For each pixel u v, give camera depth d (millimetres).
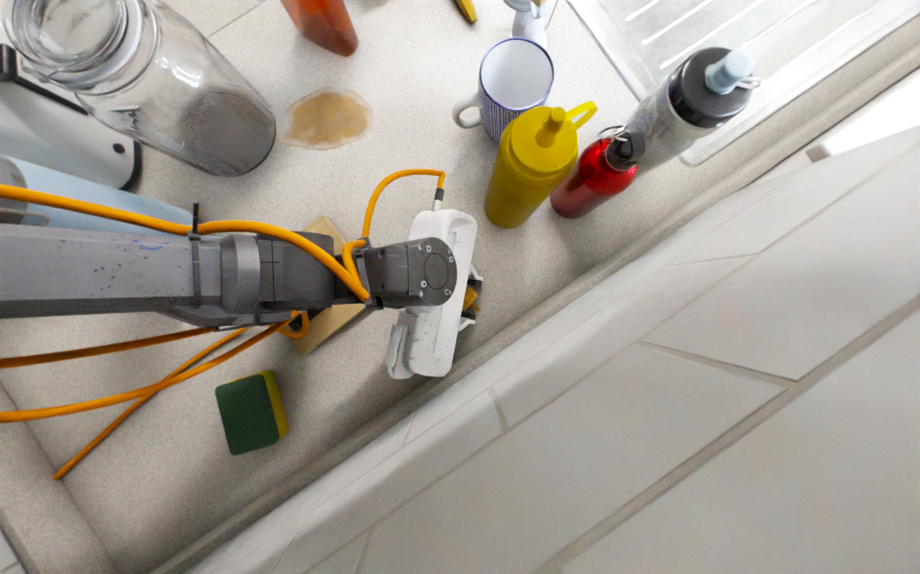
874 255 142
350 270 246
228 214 471
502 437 201
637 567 88
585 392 188
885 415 84
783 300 153
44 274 157
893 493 70
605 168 339
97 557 438
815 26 489
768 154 424
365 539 191
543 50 361
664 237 413
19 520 399
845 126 320
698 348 159
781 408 104
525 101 443
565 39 485
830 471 81
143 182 472
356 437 412
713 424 114
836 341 114
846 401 94
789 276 167
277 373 462
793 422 97
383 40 484
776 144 453
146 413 458
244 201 472
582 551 102
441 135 478
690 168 478
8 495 403
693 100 286
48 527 416
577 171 364
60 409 234
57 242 160
